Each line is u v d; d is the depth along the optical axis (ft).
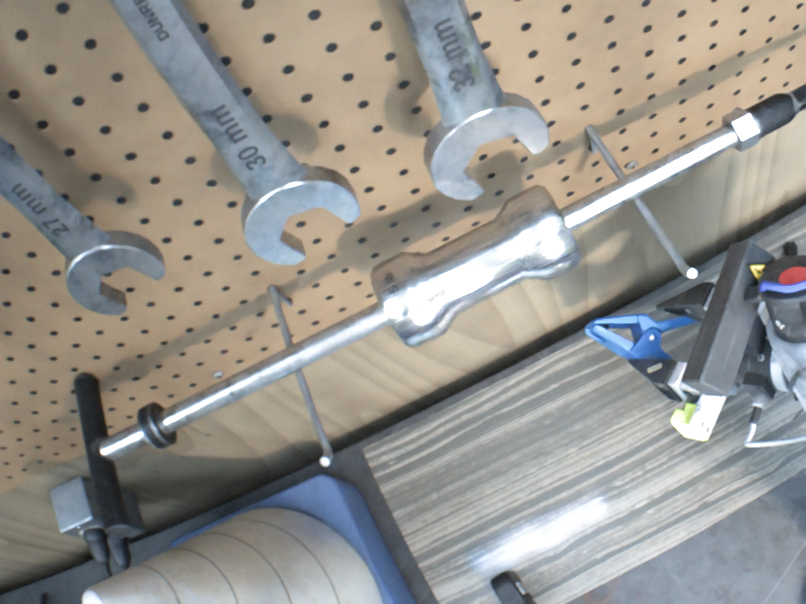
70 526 1.608
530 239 1.482
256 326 1.601
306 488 2.176
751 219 3.105
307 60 1.153
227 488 2.382
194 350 1.517
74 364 1.271
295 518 2.039
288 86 1.166
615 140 1.892
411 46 1.274
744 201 2.912
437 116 1.451
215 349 1.566
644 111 1.865
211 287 1.402
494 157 1.661
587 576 2.295
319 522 2.090
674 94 1.882
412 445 2.518
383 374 2.361
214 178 1.201
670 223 2.686
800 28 1.976
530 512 2.413
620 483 2.488
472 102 1.160
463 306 1.481
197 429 1.943
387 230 1.632
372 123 1.356
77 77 0.873
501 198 1.801
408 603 2.102
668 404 2.655
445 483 2.449
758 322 1.978
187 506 2.312
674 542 2.376
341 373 2.195
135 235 0.944
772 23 1.882
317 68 1.179
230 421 2.023
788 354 1.854
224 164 1.194
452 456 2.507
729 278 1.959
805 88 1.777
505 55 1.434
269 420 2.162
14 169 0.713
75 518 1.628
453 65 1.085
